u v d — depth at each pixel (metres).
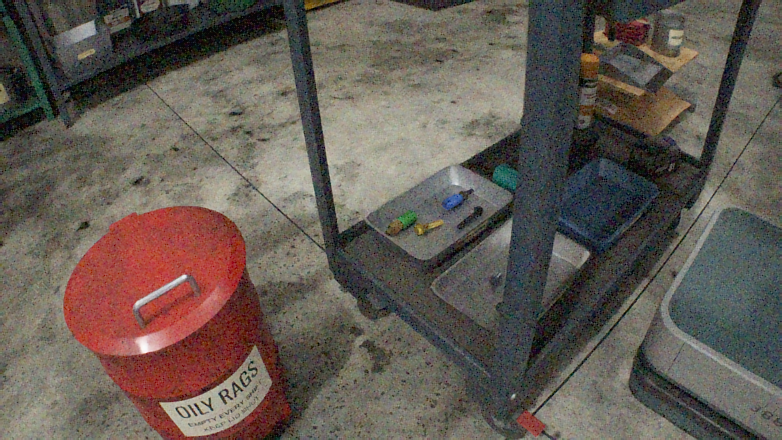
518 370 0.676
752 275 0.785
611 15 0.443
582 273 0.894
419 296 0.884
